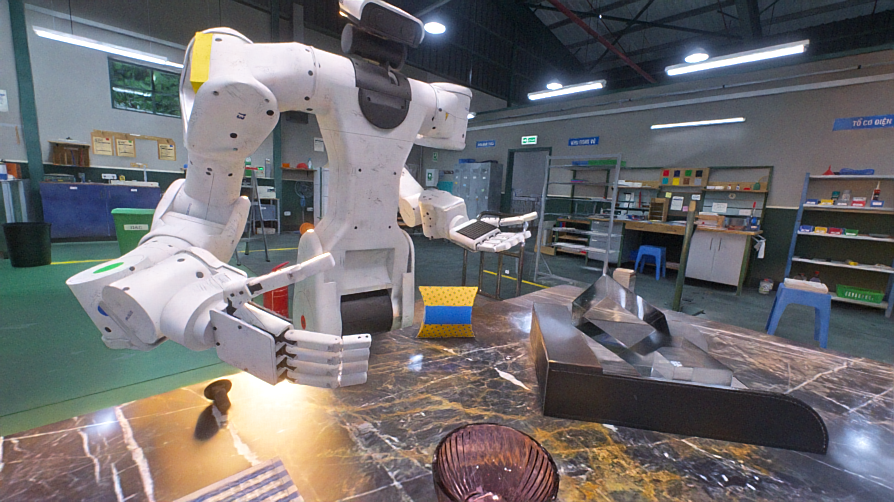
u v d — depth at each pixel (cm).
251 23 682.2
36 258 380.8
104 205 535.0
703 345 66.9
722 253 452.3
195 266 41.6
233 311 36.7
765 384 58.9
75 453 35.8
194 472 34.4
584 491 34.9
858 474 39.5
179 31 611.9
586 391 45.4
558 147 705.4
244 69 50.3
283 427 41.4
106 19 550.8
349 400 47.5
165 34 600.2
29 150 511.6
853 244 428.3
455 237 75.4
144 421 41.0
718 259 455.7
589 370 44.9
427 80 986.5
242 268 427.9
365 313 71.6
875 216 414.4
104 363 196.7
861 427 48.5
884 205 409.0
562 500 33.7
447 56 1034.4
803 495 36.1
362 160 63.3
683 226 478.0
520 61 1263.9
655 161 580.0
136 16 573.0
